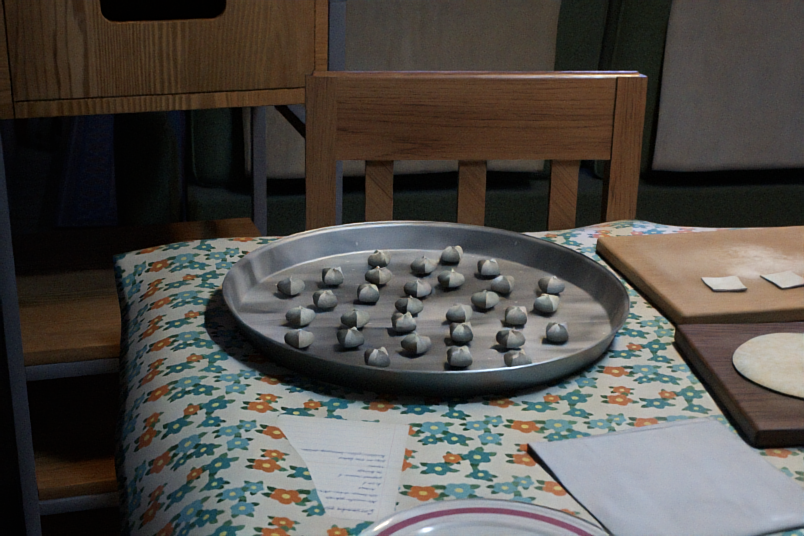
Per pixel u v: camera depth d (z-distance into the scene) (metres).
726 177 2.812
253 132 2.281
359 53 2.505
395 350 1.192
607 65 2.634
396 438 1.045
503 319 1.259
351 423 1.066
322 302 1.262
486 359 1.178
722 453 1.032
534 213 2.721
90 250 2.209
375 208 1.543
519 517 0.877
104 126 4.669
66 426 2.131
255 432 1.043
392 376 1.100
